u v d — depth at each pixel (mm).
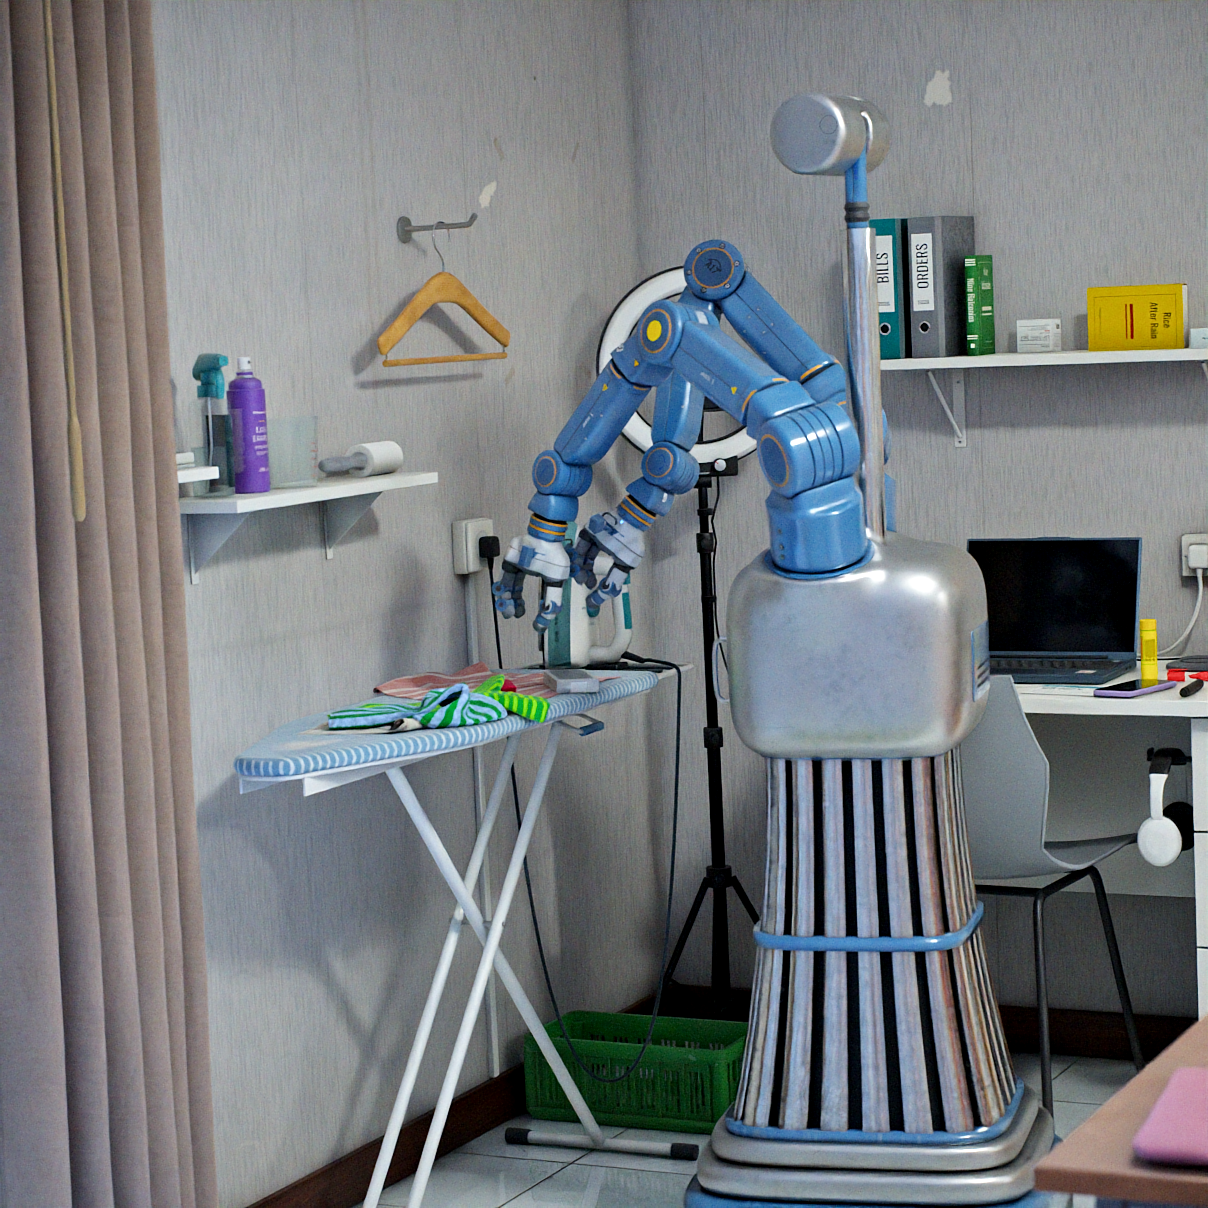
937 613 4204
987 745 4856
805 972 4322
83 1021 3893
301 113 4717
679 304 4402
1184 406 5368
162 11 4378
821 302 5652
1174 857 4892
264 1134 4634
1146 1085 2606
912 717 4216
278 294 4660
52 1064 3842
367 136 4897
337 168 4814
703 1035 5364
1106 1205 2424
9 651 3792
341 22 4823
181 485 4426
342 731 4371
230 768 4546
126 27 3933
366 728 4392
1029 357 5266
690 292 4621
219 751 4519
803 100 4245
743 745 5824
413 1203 4454
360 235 4879
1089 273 5418
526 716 4475
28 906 3824
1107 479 5446
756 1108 4352
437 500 5108
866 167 4325
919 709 4213
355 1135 4876
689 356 4357
